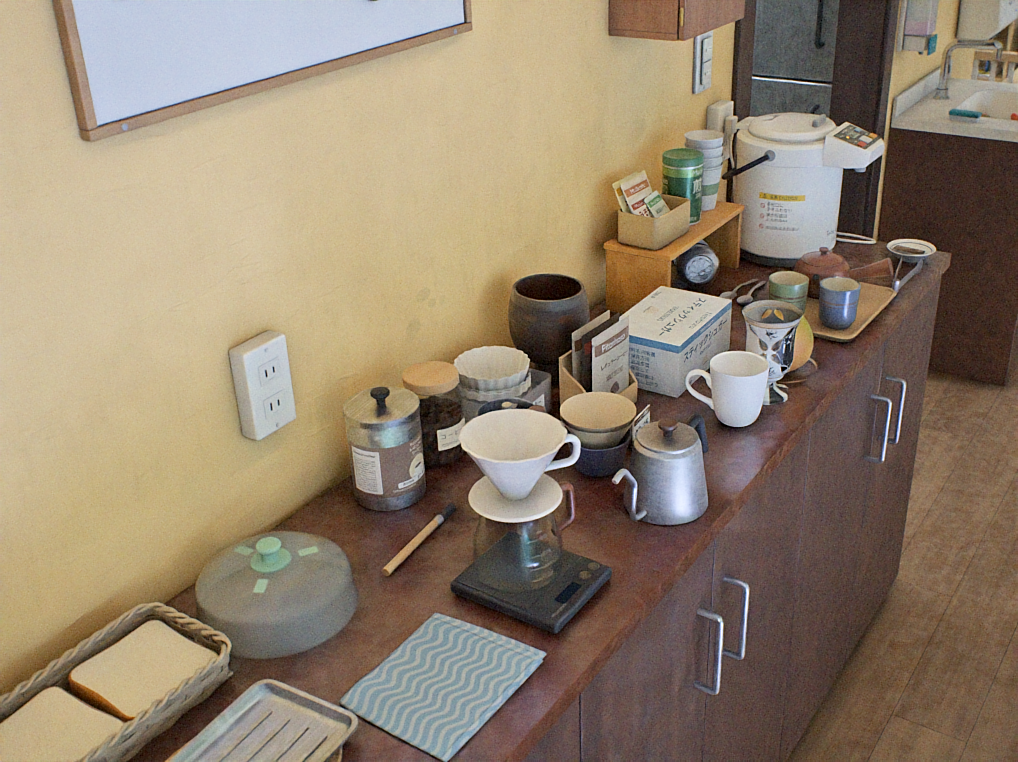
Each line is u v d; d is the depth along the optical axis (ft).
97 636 4.044
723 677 5.484
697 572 4.831
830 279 6.415
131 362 4.078
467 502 4.974
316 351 4.899
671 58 7.028
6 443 3.725
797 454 5.655
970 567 9.002
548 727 3.851
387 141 4.971
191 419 4.384
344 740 3.633
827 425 5.989
